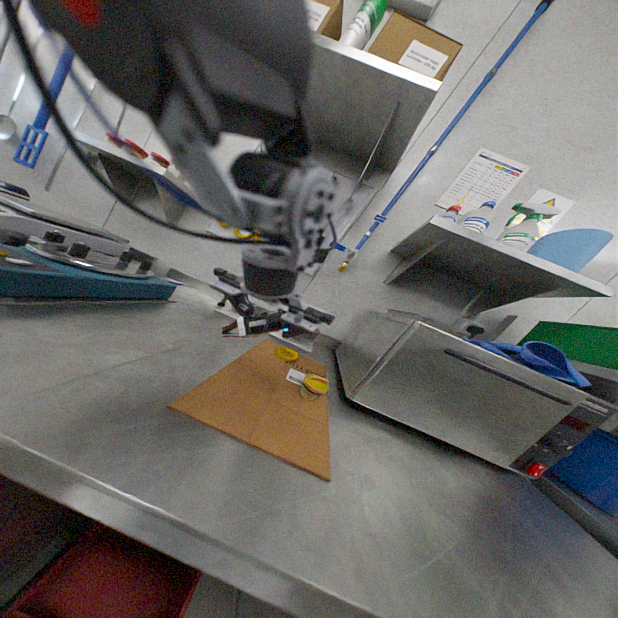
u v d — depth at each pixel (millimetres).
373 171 611
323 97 473
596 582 186
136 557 439
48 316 226
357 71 394
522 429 286
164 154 663
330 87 445
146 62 54
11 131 668
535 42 538
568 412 277
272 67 74
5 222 360
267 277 139
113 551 434
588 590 173
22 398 134
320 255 194
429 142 591
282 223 96
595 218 580
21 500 207
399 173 609
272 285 148
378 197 624
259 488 141
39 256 280
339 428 251
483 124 574
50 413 132
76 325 231
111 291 325
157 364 225
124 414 153
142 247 713
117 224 710
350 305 676
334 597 105
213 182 80
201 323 402
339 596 106
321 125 552
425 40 380
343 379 389
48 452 113
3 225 361
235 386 241
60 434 123
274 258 132
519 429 286
